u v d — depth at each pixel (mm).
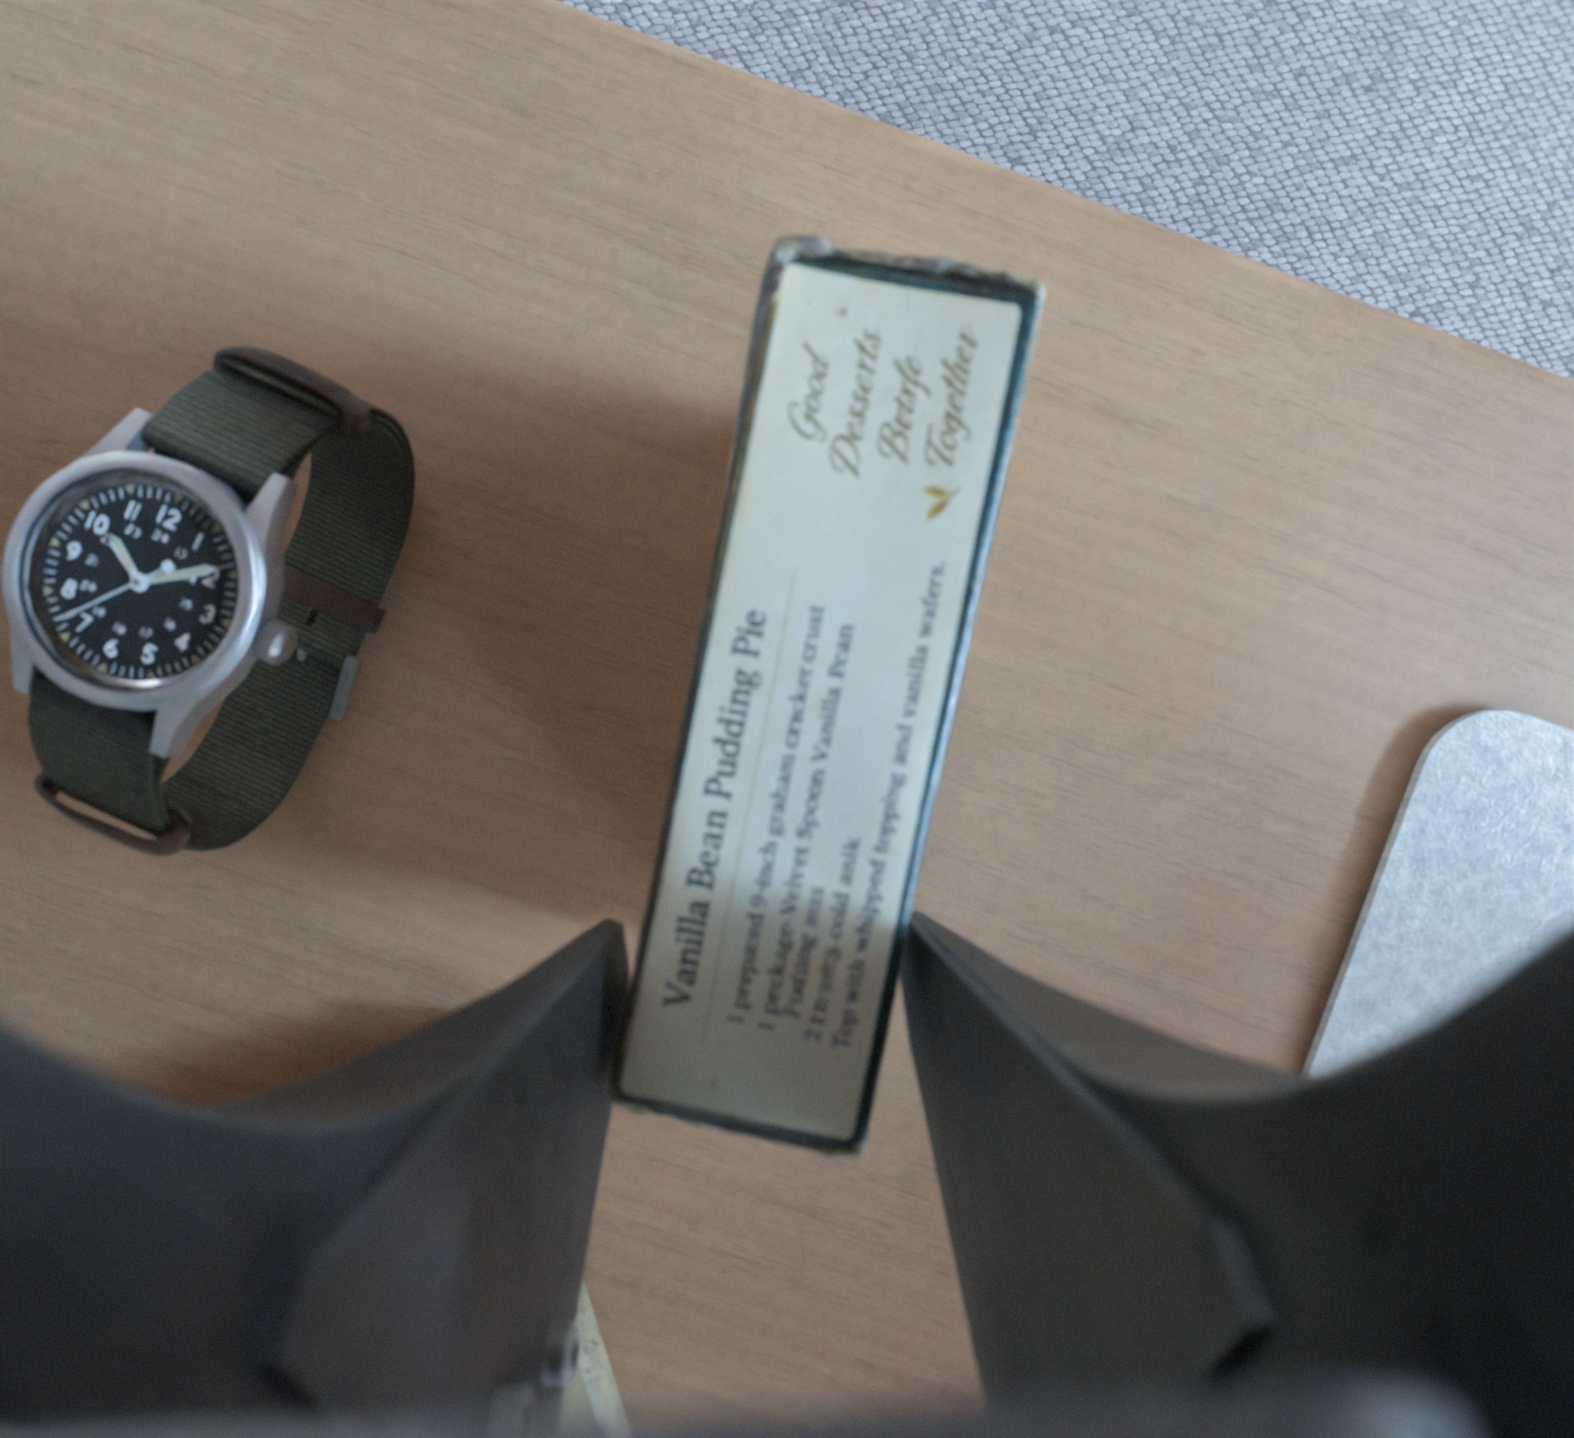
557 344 201
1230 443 204
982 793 206
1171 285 202
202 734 203
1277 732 207
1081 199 202
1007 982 97
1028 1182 82
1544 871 206
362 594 198
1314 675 206
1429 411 204
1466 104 1087
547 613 203
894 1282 211
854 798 116
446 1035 83
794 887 117
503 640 203
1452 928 206
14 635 143
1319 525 205
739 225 200
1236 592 205
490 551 202
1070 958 208
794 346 116
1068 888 208
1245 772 207
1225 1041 210
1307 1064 209
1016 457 203
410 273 199
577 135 199
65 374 199
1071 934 208
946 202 201
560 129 199
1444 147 1089
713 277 200
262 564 142
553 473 202
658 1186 209
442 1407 67
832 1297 211
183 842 164
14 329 199
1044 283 202
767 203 200
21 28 196
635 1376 211
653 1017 118
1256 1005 210
